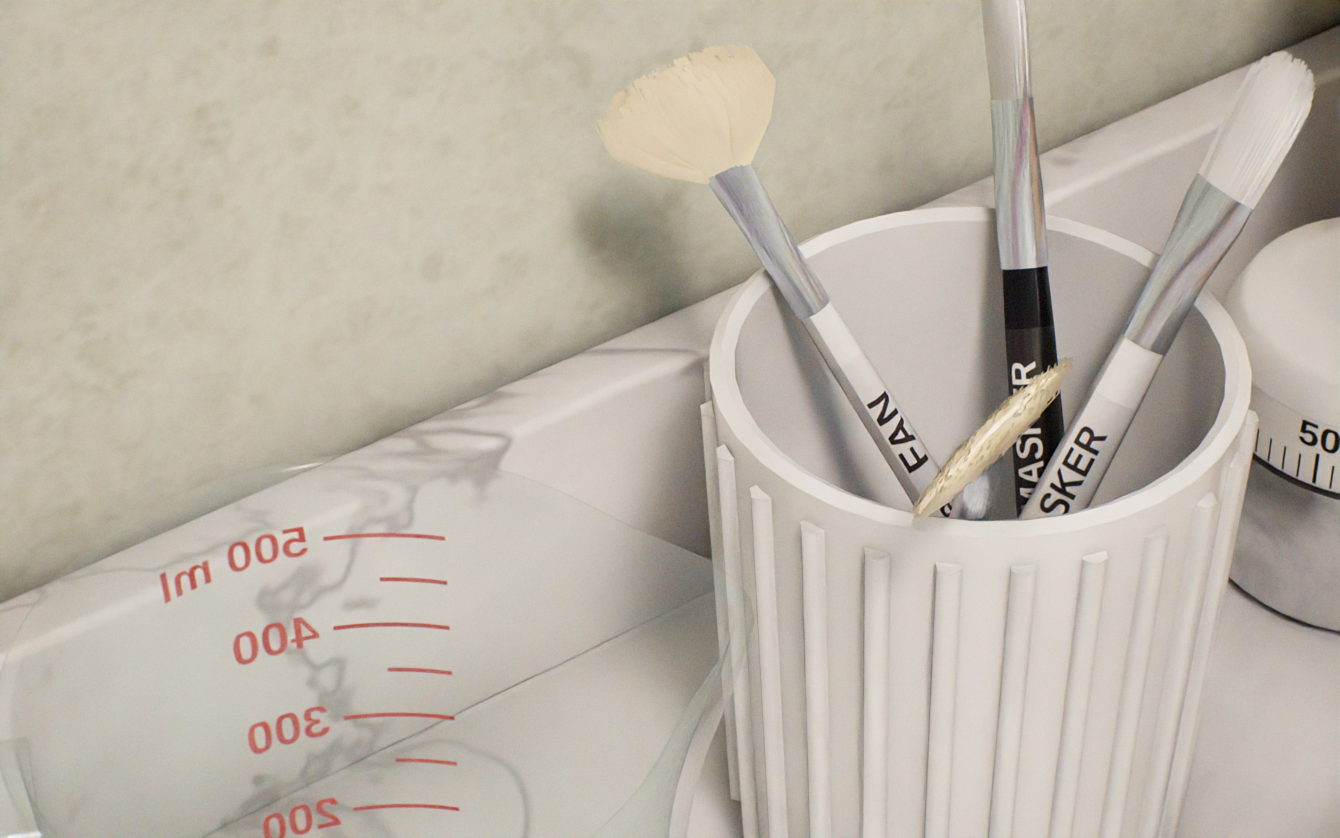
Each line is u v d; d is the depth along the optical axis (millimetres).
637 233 571
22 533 523
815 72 577
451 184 538
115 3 479
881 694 496
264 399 539
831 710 507
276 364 536
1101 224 623
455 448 553
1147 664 498
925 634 486
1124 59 626
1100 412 515
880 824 516
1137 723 506
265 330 531
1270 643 598
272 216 519
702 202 577
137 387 521
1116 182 619
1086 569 476
